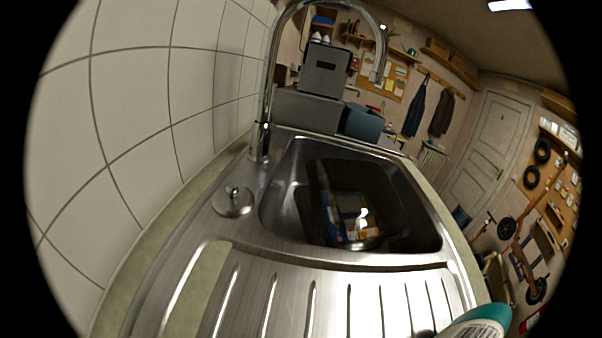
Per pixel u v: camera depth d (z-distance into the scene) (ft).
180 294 0.324
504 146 2.892
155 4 0.172
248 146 1.233
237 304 0.381
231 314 0.344
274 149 1.282
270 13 1.035
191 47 0.479
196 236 0.531
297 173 1.837
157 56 0.330
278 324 0.353
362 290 0.494
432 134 6.257
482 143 4.223
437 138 6.300
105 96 0.184
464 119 5.395
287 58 2.313
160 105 0.451
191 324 0.255
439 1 1.703
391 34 4.340
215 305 0.352
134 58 0.235
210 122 0.876
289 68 2.683
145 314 0.189
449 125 5.348
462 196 5.216
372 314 0.403
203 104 0.750
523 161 1.839
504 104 2.617
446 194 6.385
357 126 1.887
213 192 0.759
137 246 0.376
